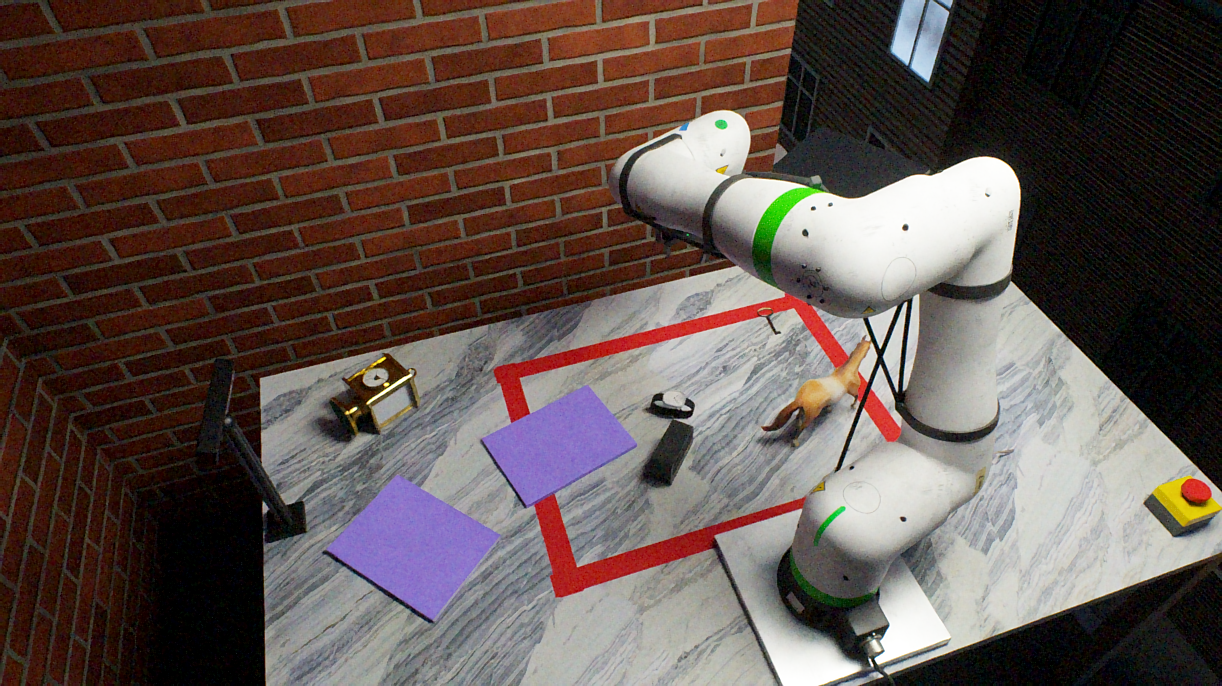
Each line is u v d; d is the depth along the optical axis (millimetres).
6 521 1424
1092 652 1666
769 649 1153
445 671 1156
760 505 1340
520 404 1497
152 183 1453
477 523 1312
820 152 2255
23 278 1501
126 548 1857
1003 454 1404
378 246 1710
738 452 1415
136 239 1519
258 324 1751
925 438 1071
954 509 1099
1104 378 1522
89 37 1256
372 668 1160
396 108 1504
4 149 1331
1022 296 1681
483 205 1723
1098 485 1358
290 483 1383
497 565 1270
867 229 808
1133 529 1299
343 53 1401
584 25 1510
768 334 1614
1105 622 1608
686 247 2014
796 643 1159
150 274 1581
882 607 1195
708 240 1002
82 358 1666
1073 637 1891
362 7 1357
